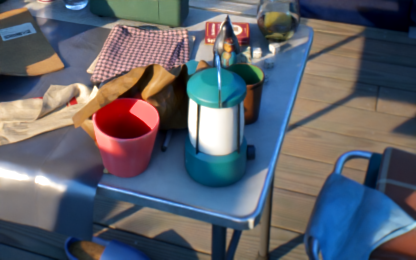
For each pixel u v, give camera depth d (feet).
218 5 10.045
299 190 6.901
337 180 4.868
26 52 5.021
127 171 3.865
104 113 3.960
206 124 3.635
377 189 4.531
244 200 3.713
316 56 8.835
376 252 4.137
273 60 4.794
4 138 4.204
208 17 5.324
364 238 4.217
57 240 6.533
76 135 4.226
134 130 4.058
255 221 3.625
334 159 7.241
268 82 4.584
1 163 4.075
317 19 9.806
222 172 3.736
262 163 3.944
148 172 3.934
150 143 3.806
